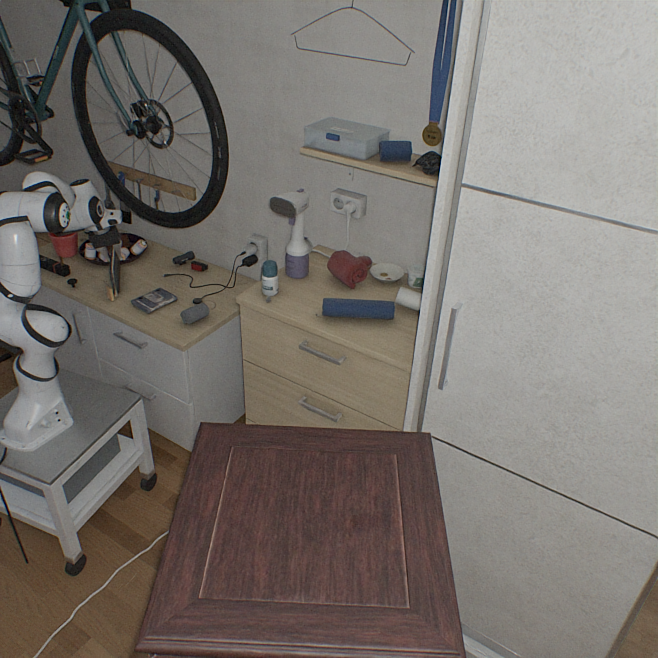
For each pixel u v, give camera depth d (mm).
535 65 983
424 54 1660
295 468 1173
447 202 1154
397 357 1611
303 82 1906
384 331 1709
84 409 1972
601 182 1008
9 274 1649
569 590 1459
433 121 1678
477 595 1652
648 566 1302
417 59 1677
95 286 2315
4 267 1643
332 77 1843
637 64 907
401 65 1659
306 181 2073
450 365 1351
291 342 1806
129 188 2606
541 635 1584
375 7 1676
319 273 1971
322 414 1830
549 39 955
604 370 1155
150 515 2171
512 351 1247
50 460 1788
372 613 934
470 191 1141
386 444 1232
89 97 2485
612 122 959
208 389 2235
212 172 1930
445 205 1150
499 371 1287
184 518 1067
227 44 1998
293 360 1838
